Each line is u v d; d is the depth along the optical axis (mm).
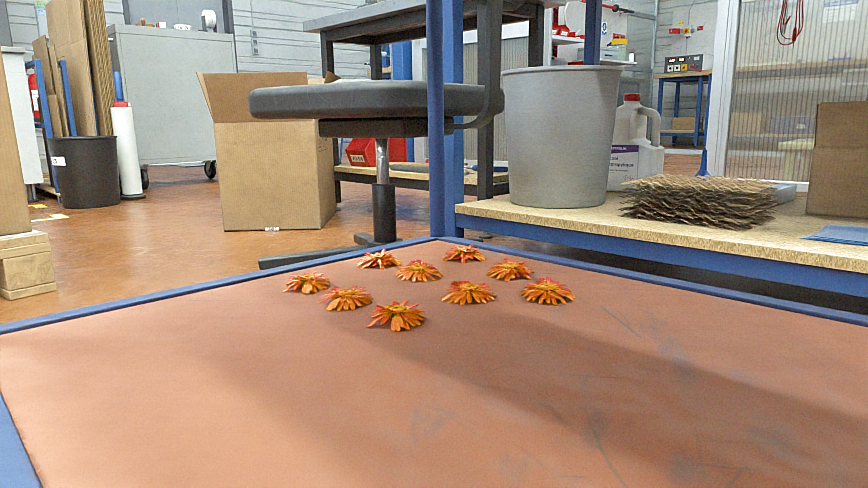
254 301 604
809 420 352
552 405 376
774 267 983
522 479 300
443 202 888
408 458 320
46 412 379
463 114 1099
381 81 942
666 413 363
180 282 1449
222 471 311
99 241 1975
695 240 1070
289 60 6245
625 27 6813
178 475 309
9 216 1320
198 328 528
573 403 378
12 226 1327
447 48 1449
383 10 2006
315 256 1246
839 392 386
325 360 453
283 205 2086
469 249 757
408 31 2382
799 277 958
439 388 402
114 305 587
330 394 396
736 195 1142
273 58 6118
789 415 358
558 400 382
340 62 6690
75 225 2298
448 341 486
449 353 462
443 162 876
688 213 1186
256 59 5984
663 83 6770
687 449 324
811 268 943
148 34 3337
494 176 1939
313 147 2042
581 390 395
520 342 481
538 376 418
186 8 5528
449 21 1430
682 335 490
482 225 1466
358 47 6824
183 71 3500
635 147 1639
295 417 367
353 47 6776
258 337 503
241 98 1967
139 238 2013
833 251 938
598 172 1413
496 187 1900
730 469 305
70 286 1431
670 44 7286
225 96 1962
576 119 1350
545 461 315
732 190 1121
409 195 3006
